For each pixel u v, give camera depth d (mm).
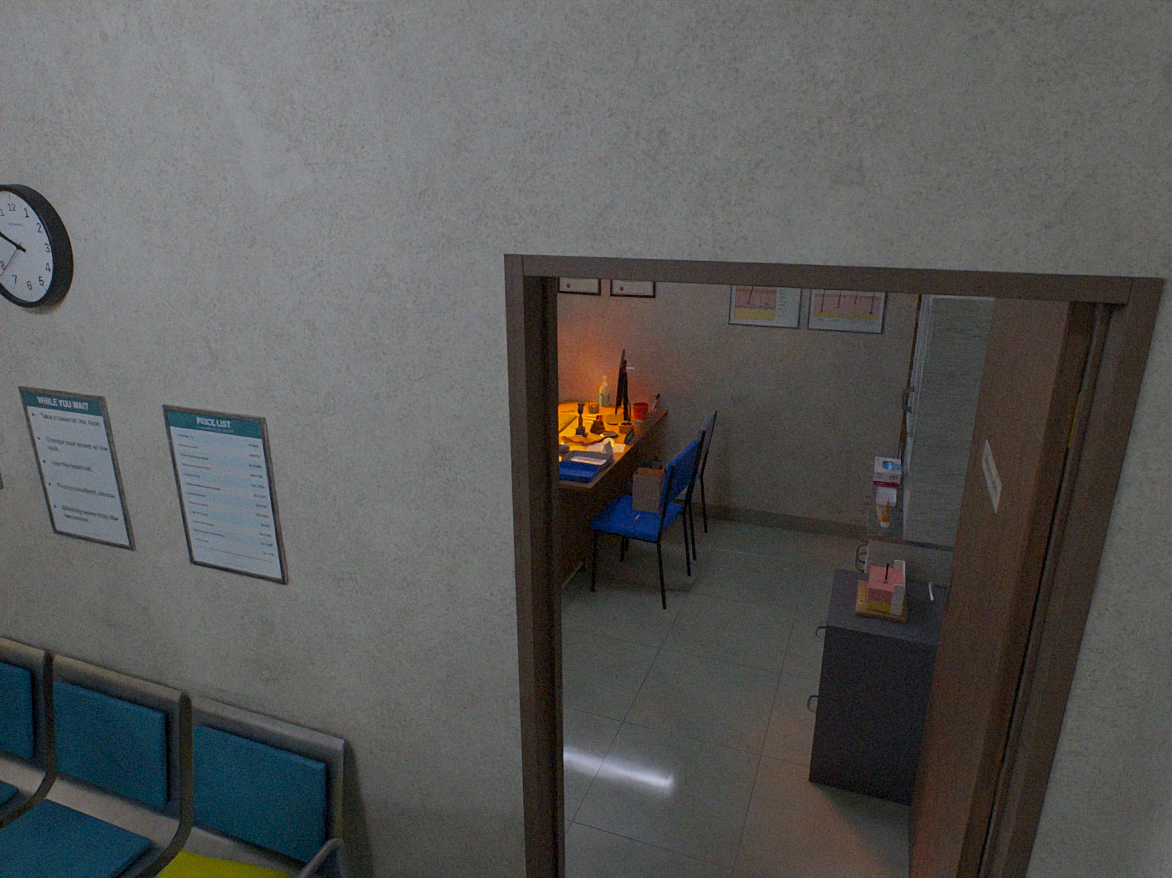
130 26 1655
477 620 1806
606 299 5257
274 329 1762
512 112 1416
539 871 1973
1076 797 1425
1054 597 1385
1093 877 1458
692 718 3431
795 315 4843
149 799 2282
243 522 1976
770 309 4886
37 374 2099
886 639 2777
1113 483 1241
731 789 3030
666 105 1318
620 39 1312
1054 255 1183
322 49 1512
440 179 1506
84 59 1725
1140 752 1311
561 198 1432
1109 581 1294
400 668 1942
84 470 2139
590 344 5397
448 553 1777
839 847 2764
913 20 1157
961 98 1165
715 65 1272
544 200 1444
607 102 1351
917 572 3193
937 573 3165
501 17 1371
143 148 1740
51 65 1763
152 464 2042
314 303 1700
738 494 5341
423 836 2103
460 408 1648
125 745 2292
